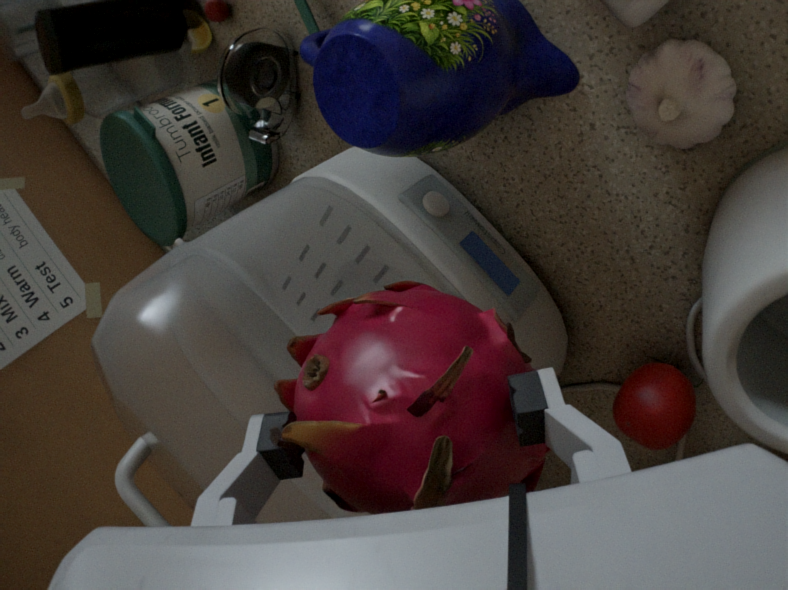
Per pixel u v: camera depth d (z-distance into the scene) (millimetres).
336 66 245
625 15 216
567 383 430
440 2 235
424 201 348
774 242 174
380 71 229
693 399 313
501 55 254
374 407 151
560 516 105
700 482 101
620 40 263
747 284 176
